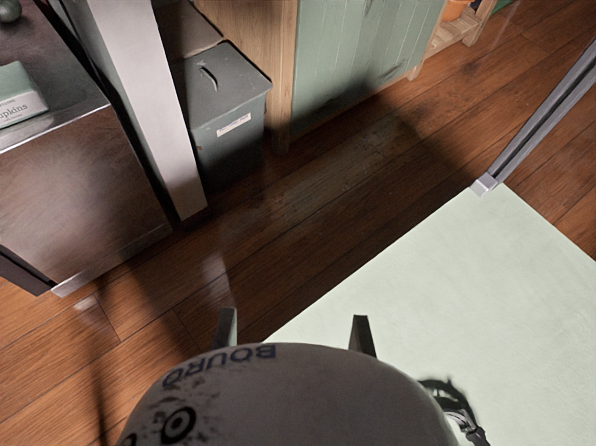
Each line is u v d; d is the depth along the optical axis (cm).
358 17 123.1
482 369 34.6
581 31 212.9
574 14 220.3
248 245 138.9
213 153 127.7
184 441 6.3
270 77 130.7
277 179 153.4
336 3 112.0
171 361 118.6
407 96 180.2
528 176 162.0
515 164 39.9
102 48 78.5
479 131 172.4
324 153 161.1
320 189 152.3
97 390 113.6
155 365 117.8
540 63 197.6
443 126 172.6
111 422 109.9
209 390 7.2
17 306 123.7
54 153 82.8
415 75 183.8
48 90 83.3
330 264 137.3
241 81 121.4
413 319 36.4
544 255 40.6
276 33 110.7
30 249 98.6
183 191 121.0
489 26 210.0
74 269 115.9
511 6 220.2
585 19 218.6
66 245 106.1
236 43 137.2
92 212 103.2
